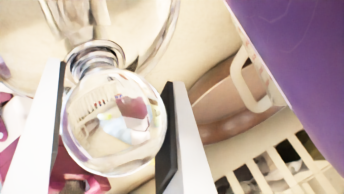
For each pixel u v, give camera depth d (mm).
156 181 168
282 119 734
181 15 469
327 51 252
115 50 176
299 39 261
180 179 153
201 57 549
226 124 698
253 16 280
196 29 500
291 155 900
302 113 266
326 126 253
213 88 551
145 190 777
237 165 735
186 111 169
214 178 742
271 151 724
